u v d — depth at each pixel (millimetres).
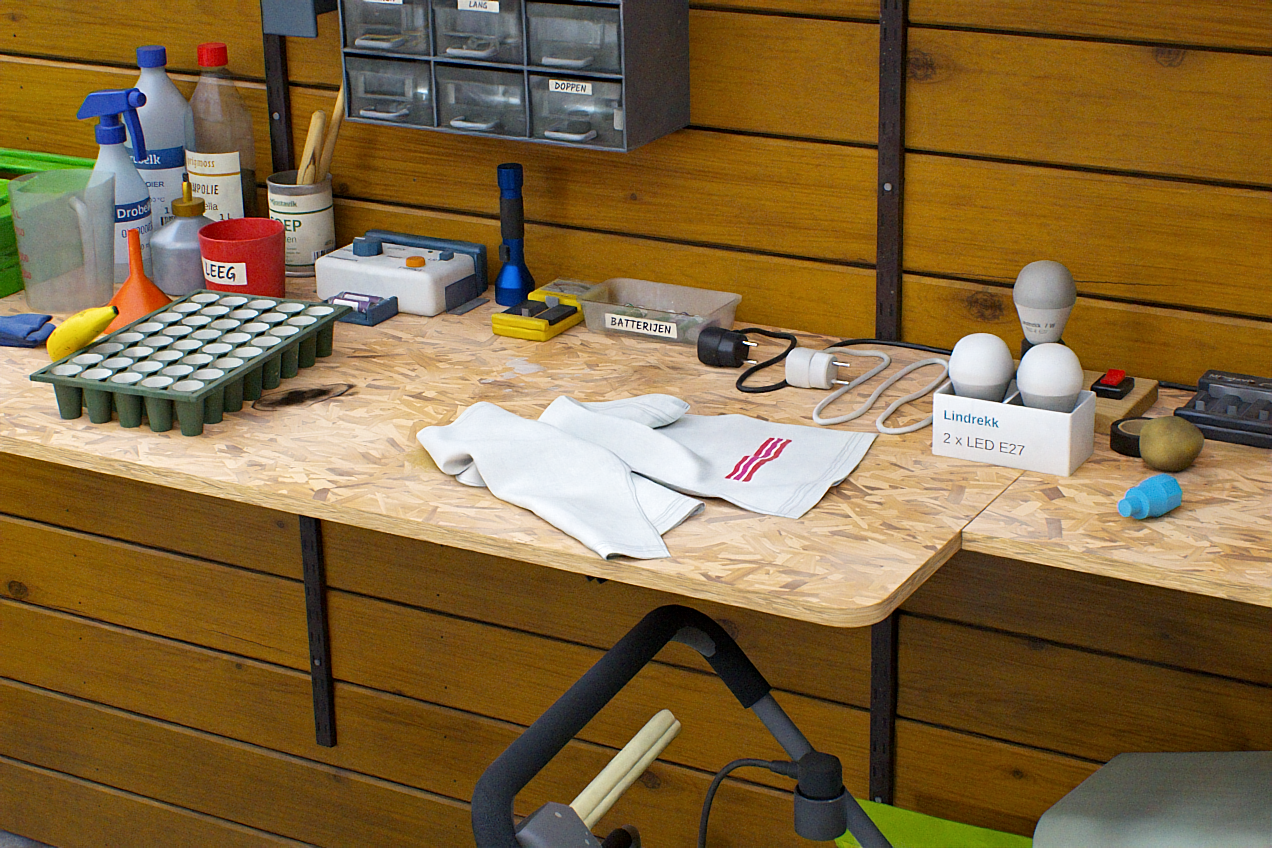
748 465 2169
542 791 2966
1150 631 2484
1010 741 2620
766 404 2347
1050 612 2535
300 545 3037
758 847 2827
